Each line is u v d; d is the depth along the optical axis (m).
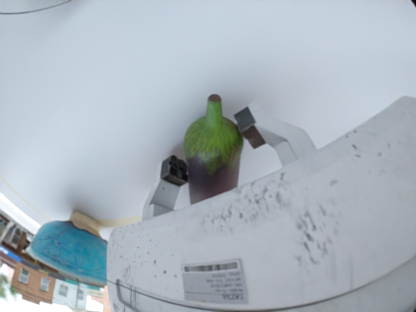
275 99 0.090
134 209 0.180
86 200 0.169
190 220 0.052
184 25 0.059
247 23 0.058
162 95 0.087
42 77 0.060
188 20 0.057
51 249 0.105
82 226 0.178
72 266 0.111
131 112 0.092
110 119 0.094
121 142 0.108
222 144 0.066
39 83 0.062
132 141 0.109
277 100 0.090
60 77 0.065
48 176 0.134
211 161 0.069
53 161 0.117
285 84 0.082
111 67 0.070
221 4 0.051
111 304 0.058
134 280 0.056
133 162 0.123
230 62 0.074
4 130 0.076
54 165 0.121
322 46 0.061
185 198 0.163
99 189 0.150
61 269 0.095
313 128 0.106
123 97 0.085
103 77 0.073
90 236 0.167
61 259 0.106
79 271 0.113
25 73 0.052
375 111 0.088
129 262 0.065
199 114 0.097
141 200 0.165
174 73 0.078
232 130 0.070
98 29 0.052
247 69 0.077
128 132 0.103
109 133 0.102
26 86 0.059
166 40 0.064
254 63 0.074
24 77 0.053
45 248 0.101
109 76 0.074
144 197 0.160
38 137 0.094
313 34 0.057
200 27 0.060
